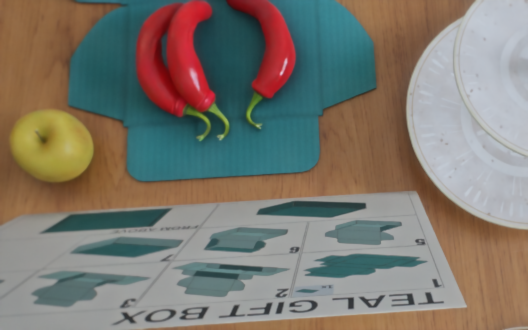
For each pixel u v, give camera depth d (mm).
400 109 697
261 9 692
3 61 706
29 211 665
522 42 560
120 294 413
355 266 441
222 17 719
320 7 723
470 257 657
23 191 670
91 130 688
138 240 532
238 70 703
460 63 540
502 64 554
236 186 674
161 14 685
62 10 723
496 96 542
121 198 669
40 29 716
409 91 655
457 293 384
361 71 704
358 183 676
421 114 653
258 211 606
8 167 677
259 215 591
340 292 396
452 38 674
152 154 678
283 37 679
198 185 674
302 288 406
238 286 415
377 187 675
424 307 366
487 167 653
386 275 420
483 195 635
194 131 685
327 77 702
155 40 672
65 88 699
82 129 642
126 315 379
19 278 454
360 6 727
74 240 543
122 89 697
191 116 689
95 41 710
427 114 655
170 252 495
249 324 639
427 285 399
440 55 670
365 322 640
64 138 618
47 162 614
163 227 568
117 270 460
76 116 691
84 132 644
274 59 670
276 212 599
